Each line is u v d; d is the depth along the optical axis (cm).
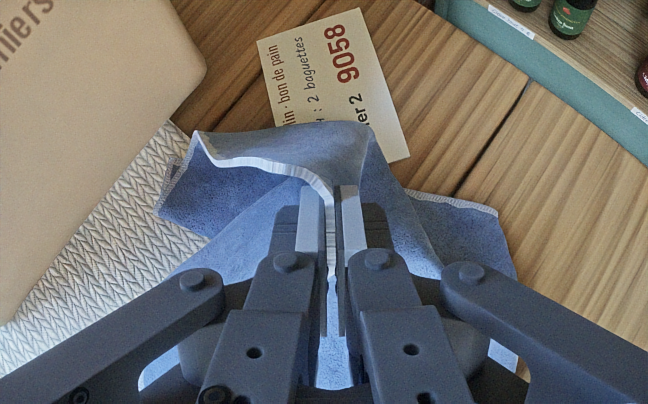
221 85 29.8
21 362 26.5
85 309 26.7
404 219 23.0
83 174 26.1
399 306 8.3
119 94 24.9
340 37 29.1
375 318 7.2
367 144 24.1
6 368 26.5
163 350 8.1
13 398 6.6
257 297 8.7
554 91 117.6
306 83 28.5
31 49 19.0
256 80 29.4
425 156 26.2
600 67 98.2
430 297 9.3
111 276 27.0
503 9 106.3
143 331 8.0
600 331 7.2
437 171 25.8
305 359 7.9
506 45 118.8
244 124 28.6
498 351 21.4
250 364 6.5
